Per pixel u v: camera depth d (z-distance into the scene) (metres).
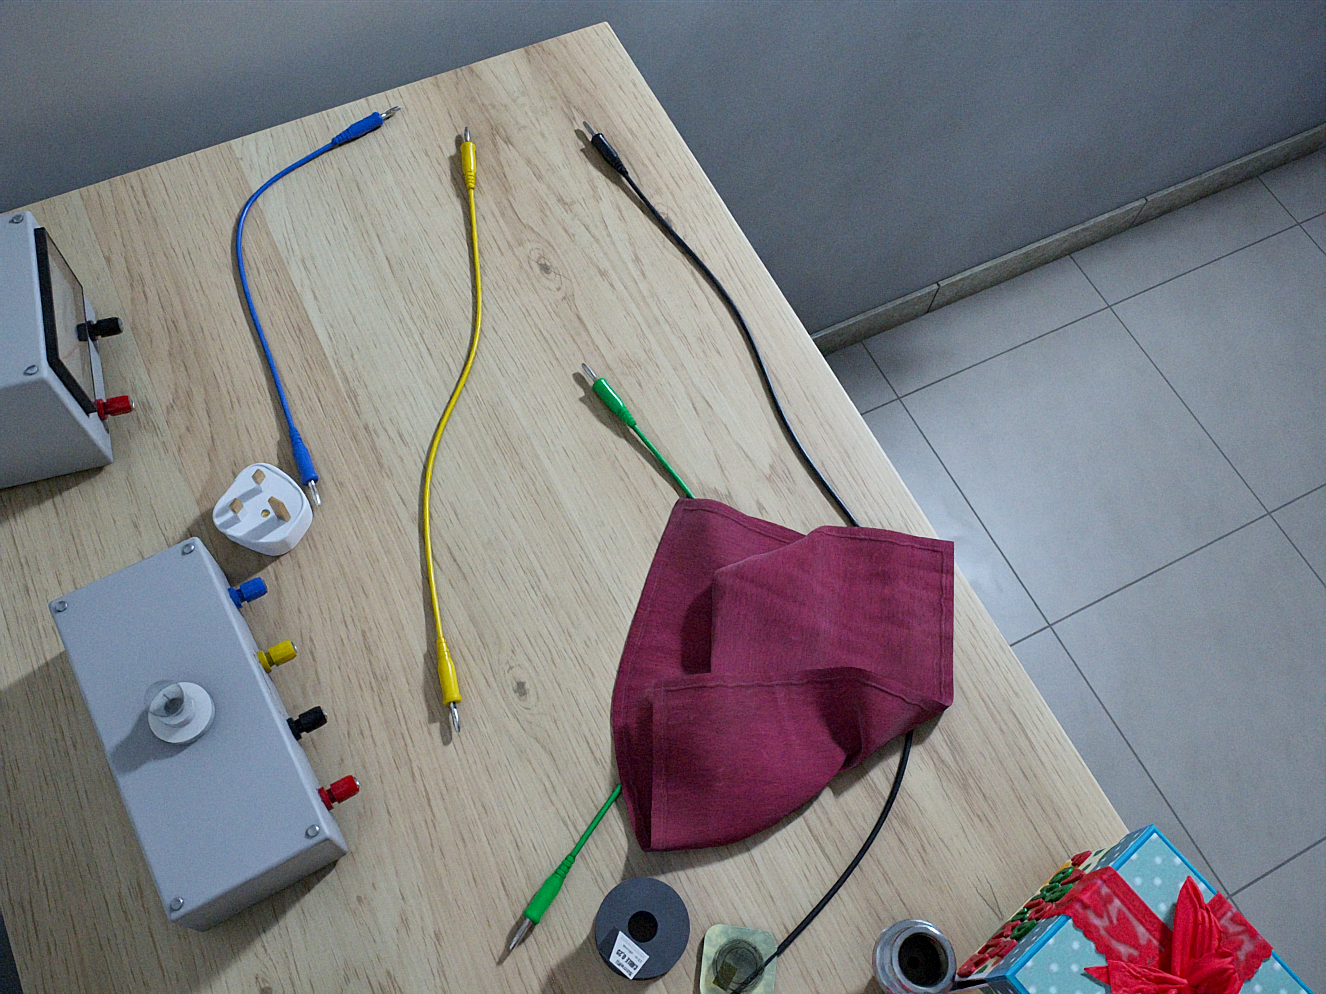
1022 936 0.605
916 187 1.530
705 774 0.671
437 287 0.826
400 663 0.709
